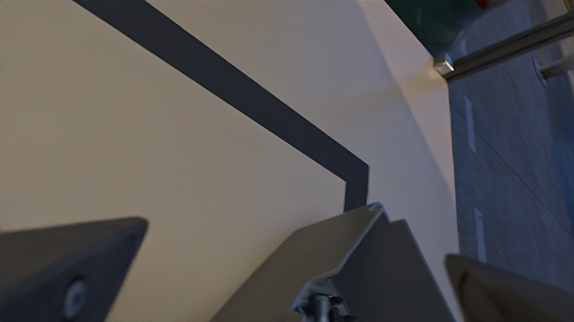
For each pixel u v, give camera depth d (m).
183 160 0.249
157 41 0.258
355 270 0.292
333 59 0.398
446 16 1.051
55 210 0.192
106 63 0.230
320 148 0.346
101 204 0.208
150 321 0.210
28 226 0.183
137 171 0.226
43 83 0.203
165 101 0.251
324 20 0.405
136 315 0.206
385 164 0.415
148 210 0.225
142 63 0.246
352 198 0.359
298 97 0.344
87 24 0.228
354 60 0.426
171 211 0.234
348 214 0.267
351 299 0.303
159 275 0.219
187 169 0.249
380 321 0.299
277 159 0.306
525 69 5.017
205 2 0.297
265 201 0.287
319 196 0.329
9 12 0.201
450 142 0.548
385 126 0.435
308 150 0.334
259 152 0.295
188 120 0.259
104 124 0.220
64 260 0.064
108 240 0.080
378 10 0.499
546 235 3.776
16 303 0.051
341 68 0.404
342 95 0.392
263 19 0.338
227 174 0.270
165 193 0.234
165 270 0.222
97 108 0.219
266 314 0.200
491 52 0.548
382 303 0.292
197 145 0.259
